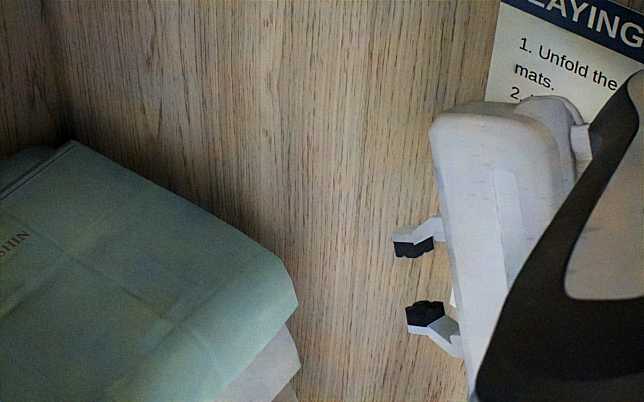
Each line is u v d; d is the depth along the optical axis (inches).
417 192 31.14
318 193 34.00
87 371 30.83
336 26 29.60
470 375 24.20
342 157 32.37
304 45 30.80
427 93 28.83
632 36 23.85
